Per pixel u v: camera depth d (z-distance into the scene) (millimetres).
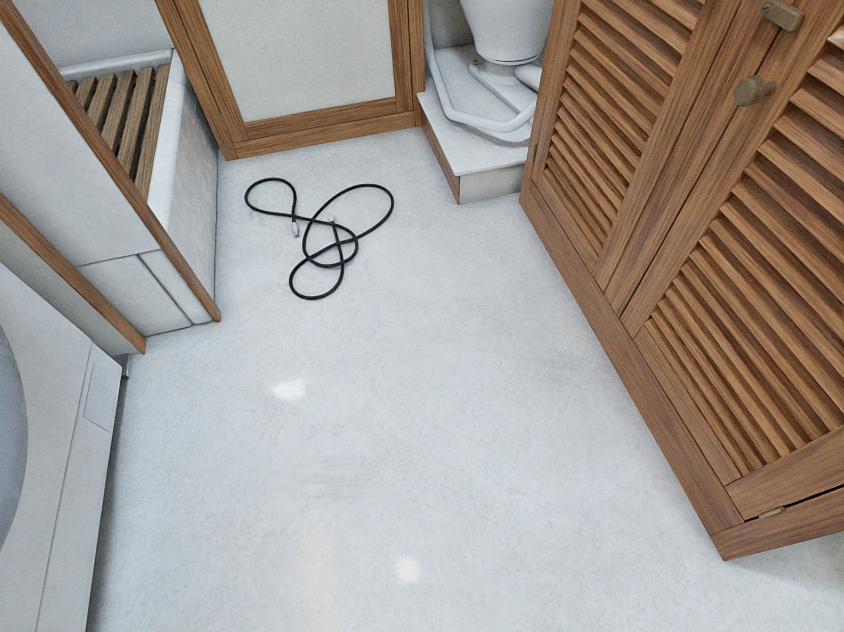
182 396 812
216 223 1077
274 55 1046
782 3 375
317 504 695
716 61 462
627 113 621
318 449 746
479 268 964
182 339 885
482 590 621
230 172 1191
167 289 804
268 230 1056
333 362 842
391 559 648
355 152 1222
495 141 1062
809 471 462
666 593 610
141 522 688
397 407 785
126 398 813
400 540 662
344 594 624
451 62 1294
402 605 614
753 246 482
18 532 515
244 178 1174
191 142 1012
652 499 682
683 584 615
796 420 475
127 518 692
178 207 844
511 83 1179
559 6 720
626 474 705
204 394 813
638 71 582
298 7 981
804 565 622
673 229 583
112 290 772
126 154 921
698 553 637
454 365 830
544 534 660
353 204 1098
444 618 604
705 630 584
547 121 850
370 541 663
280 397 804
